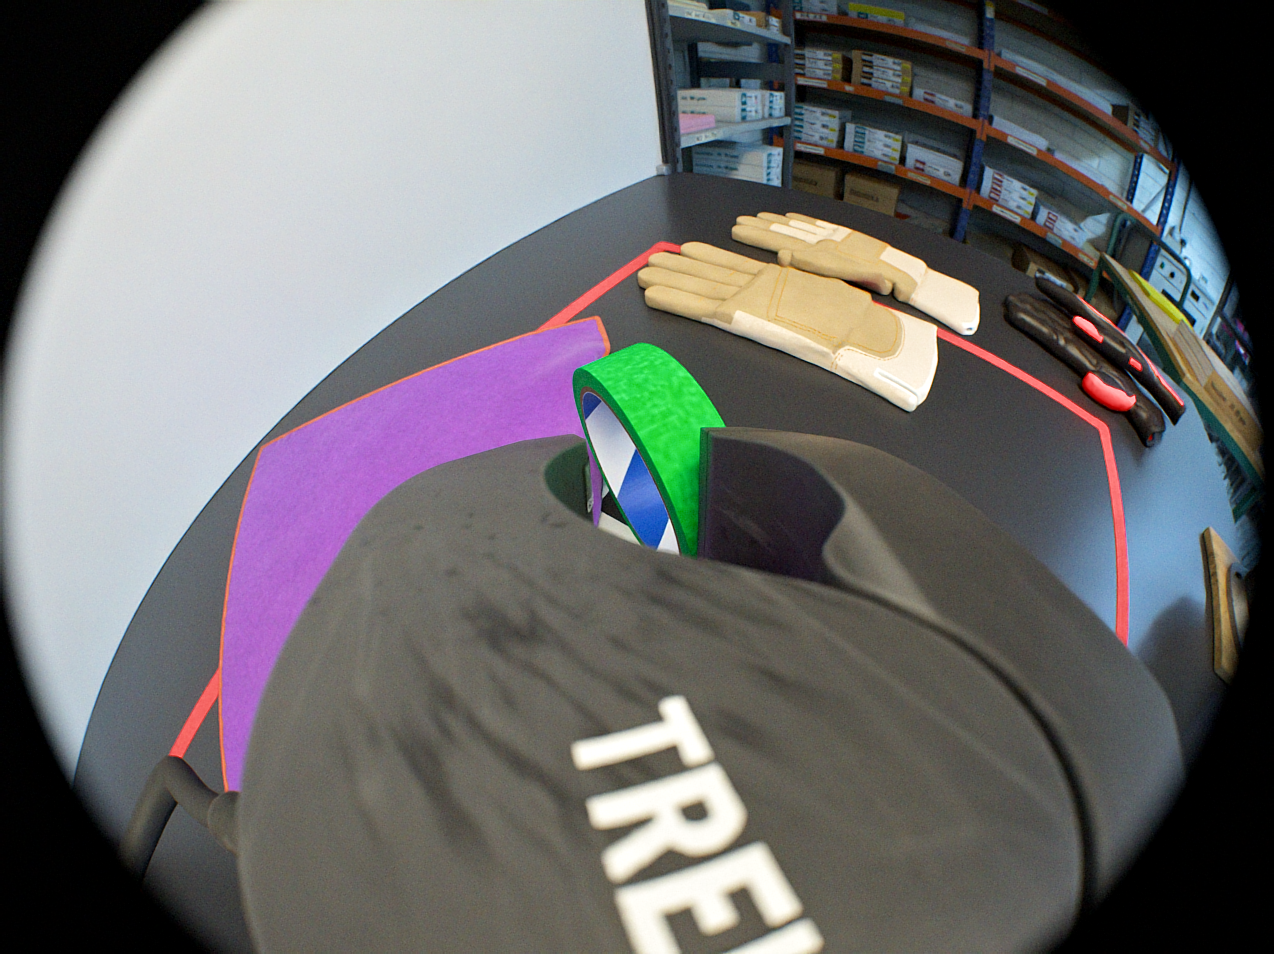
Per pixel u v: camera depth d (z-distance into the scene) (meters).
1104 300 1.144
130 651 0.169
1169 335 0.302
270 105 0.153
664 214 0.464
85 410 0.122
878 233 0.411
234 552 0.224
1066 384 0.235
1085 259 1.051
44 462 0.085
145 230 0.120
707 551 0.095
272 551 0.221
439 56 0.240
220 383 0.244
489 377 0.292
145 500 0.199
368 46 0.181
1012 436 0.212
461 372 0.302
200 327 0.207
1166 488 0.152
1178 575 0.110
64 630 0.102
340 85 0.191
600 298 0.343
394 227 0.326
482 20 0.238
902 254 0.330
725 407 0.250
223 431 0.262
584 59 0.363
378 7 0.154
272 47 0.112
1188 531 0.122
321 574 0.207
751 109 0.955
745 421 0.242
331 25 0.137
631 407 0.123
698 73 1.166
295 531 0.229
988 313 0.300
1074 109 0.642
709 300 0.298
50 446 0.091
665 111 0.509
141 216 0.110
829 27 1.293
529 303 0.354
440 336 0.343
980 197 1.327
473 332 0.337
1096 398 0.214
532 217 0.461
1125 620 0.118
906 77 1.109
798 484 0.057
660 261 0.349
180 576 0.217
